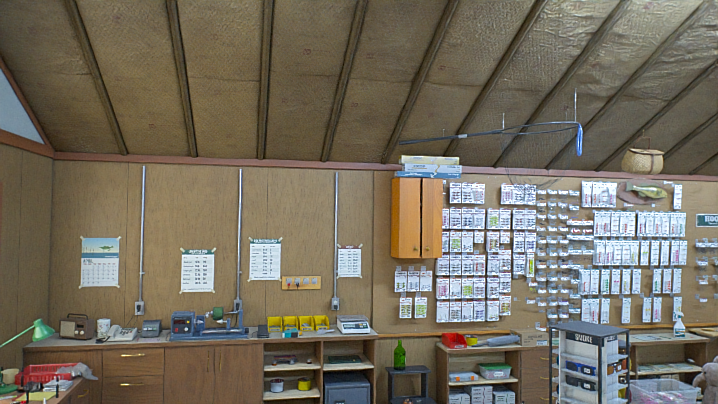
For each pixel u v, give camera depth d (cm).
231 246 472.6
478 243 520.2
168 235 461.6
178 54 353.0
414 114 436.2
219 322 433.3
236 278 472.8
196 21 331.2
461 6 337.7
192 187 467.0
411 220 475.6
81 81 370.0
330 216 492.3
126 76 368.9
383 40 358.9
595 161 531.3
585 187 539.1
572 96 433.9
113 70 362.9
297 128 441.1
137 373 408.4
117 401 404.9
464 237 509.5
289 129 441.3
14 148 371.2
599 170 546.7
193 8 322.4
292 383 469.0
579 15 353.2
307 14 332.3
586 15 353.7
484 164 518.7
